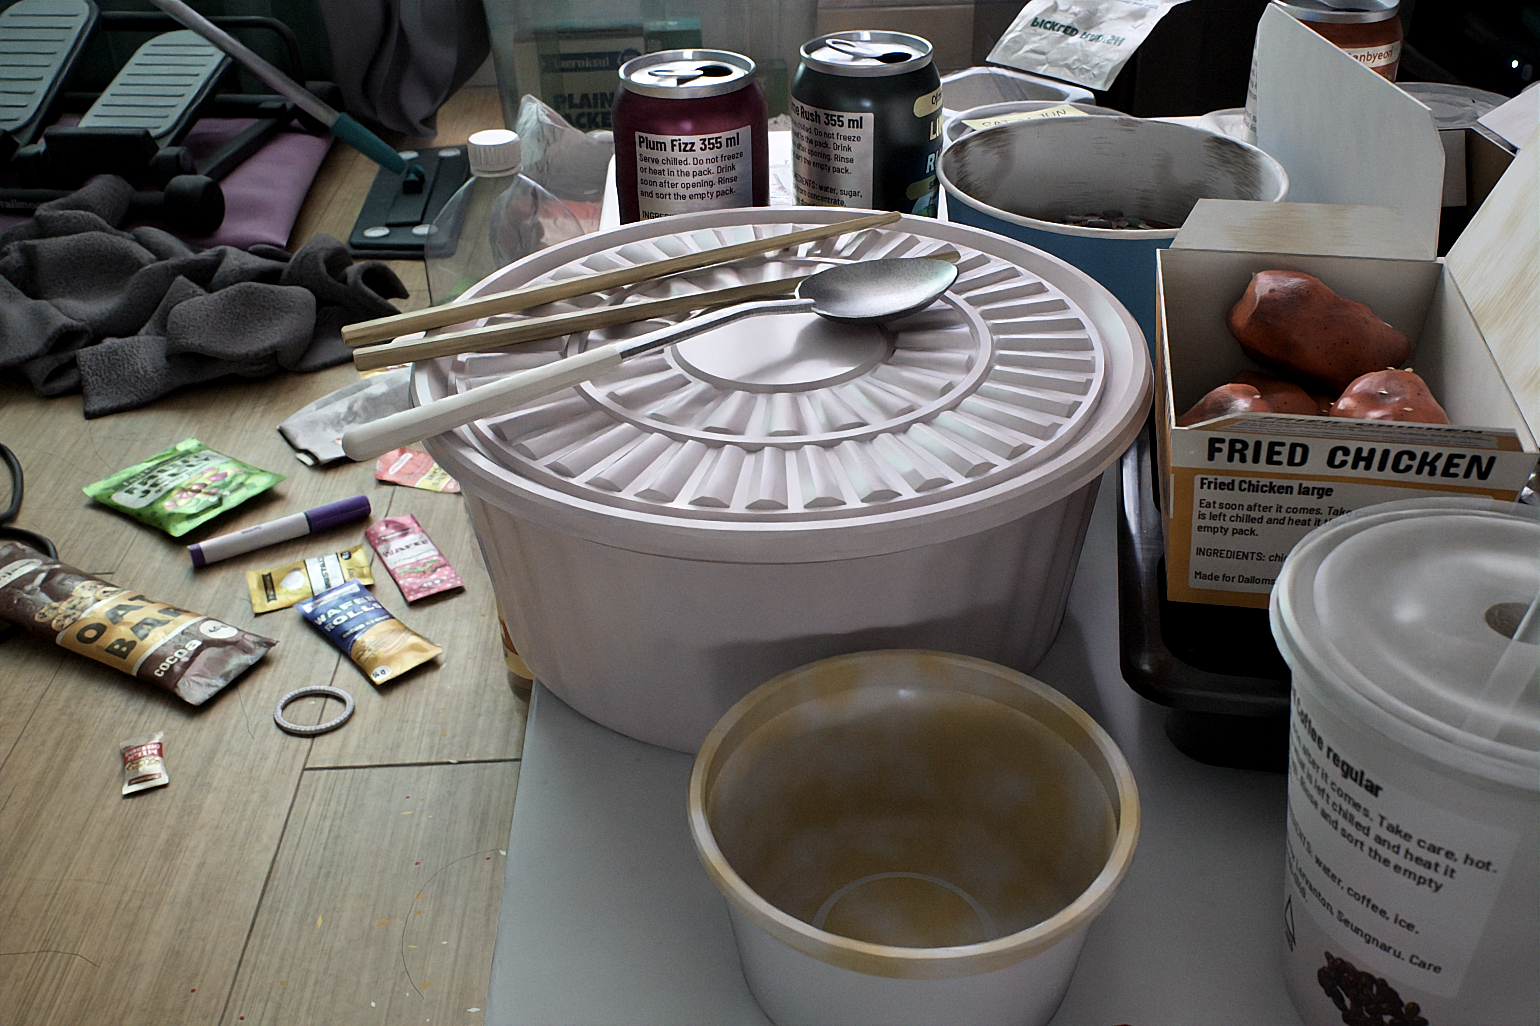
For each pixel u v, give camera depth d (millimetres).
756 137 616
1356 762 294
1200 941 374
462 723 944
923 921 378
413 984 769
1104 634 483
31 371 1339
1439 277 484
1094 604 497
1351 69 553
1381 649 294
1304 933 338
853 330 468
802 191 656
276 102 1780
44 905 821
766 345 460
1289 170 637
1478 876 288
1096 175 677
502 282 509
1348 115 563
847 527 371
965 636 420
